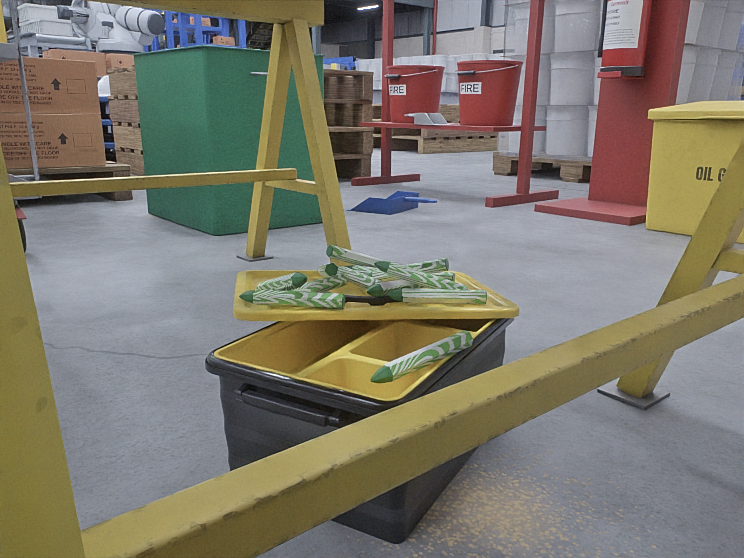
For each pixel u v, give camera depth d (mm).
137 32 7883
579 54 3437
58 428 80
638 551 577
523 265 1626
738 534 604
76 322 1158
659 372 862
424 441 280
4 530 75
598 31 3604
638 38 2239
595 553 573
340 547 575
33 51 6487
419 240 1921
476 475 689
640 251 1806
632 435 781
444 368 595
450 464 660
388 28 3168
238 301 702
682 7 2243
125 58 5552
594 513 629
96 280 1435
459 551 572
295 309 678
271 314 666
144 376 931
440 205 2631
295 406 556
